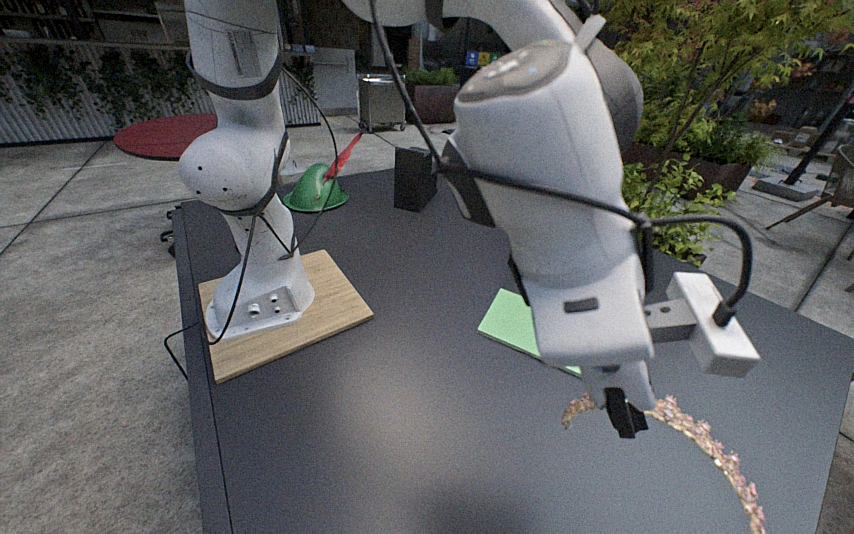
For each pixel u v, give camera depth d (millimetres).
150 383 1354
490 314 736
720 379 638
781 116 9388
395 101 5208
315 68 5699
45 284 1811
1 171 3058
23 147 3649
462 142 228
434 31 8311
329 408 534
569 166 169
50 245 2123
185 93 4194
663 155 1498
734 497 463
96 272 1926
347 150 1167
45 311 1646
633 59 1466
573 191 175
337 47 5465
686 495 461
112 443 1152
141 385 1344
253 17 405
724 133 3334
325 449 481
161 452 1138
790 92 9212
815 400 611
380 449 486
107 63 3682
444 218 1157
